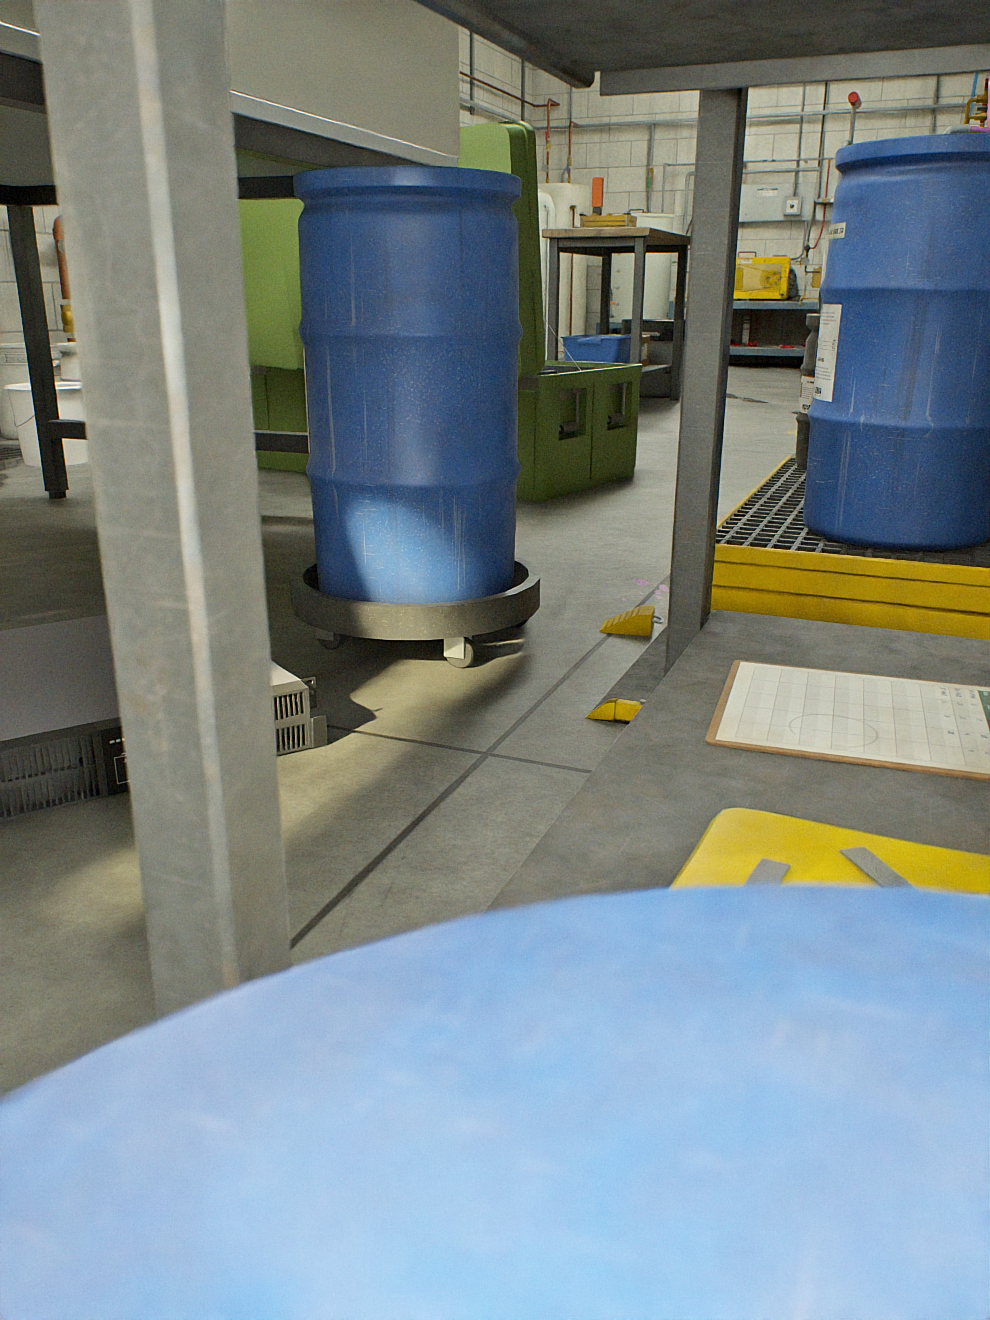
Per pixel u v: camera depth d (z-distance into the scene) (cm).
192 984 43.6
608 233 485.6
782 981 20.6
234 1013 20.3
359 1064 18.5
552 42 67.8
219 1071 18.6
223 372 37.0
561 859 73.0
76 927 100.1
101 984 91.9
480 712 151.9
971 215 164.7
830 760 88.6
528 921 23.4
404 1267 14.0
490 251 154.6
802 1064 17.9
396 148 214.0
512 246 159.6
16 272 287.7
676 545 126.8
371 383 155.8
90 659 145.9
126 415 36.1
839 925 23.0
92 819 120.6
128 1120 17.4
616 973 21.0
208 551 37.6
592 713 149.4
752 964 21.3
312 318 159.2
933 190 164.8
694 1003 19.9
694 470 123.2
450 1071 18.1
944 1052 18.2
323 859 112.3
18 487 325.1
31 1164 16.6
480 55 831.1
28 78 127.2
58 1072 19.0
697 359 119.3
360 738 142.9
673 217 887.4
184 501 36.4
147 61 32.0
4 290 444.9
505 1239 14.3
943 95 818.8
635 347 499.3
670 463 376.1
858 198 173.3
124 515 37.4
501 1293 13.5
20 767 121.3
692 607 128.4
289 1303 13.6
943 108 816.2
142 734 40.4
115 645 39.5
